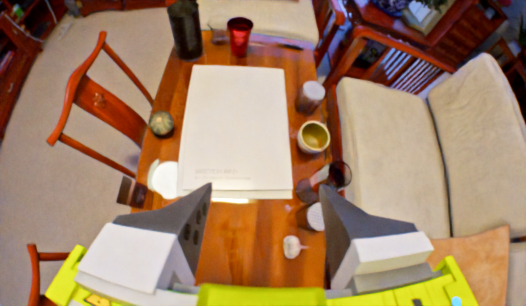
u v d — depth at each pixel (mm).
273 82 684
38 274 267
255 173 577
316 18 1202
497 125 510
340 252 88
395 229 80
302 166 623
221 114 624
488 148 555
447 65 766
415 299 55
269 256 529
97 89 513
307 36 1015
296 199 588
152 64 1343
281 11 1050
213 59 722
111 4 1445
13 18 811
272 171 584
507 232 394
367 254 68
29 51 1154
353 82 927
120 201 403
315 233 561
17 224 841
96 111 514
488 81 539
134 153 1125
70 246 890
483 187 558
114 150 1116
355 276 70
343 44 1252
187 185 546
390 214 727
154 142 598
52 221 913
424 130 885
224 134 604
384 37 724
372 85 943
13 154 986
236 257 520
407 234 73
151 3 1514
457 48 1522
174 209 101
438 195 775
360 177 773
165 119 558
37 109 1131
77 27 1448
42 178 984
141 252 70
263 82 679
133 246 72
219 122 615
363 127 844
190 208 103
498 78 490
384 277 67
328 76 1275
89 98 489
